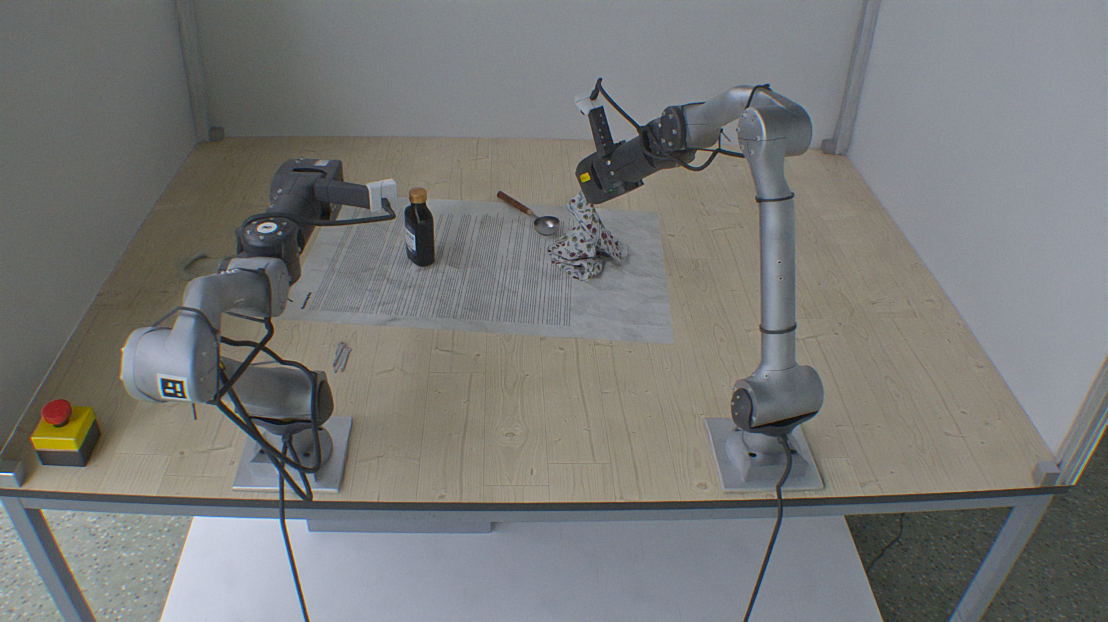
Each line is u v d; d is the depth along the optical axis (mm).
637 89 1979
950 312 1532
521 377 1329
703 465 1193
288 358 1337
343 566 1844
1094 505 2385
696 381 1340
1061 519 2340
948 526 2317
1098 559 2214
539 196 1804
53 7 1232
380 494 1121
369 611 1754
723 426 1247
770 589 1845
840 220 1792
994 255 1409
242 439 1187
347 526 1910
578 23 1880
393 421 1235
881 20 1839
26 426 1174
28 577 2009
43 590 1983
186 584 1770
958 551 2243
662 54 1931
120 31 1494
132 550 2115
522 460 1185
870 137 1922
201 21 1822
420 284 1520
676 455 1207
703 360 1384
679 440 1231
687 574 1873
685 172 1933
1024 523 1238
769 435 1148
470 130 2020
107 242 1491
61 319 1318
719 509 1167
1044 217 1260
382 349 1367
